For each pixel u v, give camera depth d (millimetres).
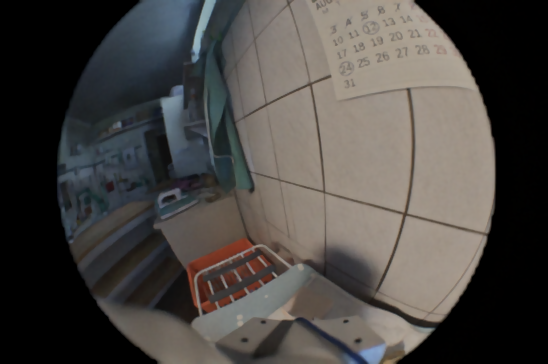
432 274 107
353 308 186
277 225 512
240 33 339
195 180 1382
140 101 2141
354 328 72
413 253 142
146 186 2343
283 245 525
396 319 120
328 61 179
